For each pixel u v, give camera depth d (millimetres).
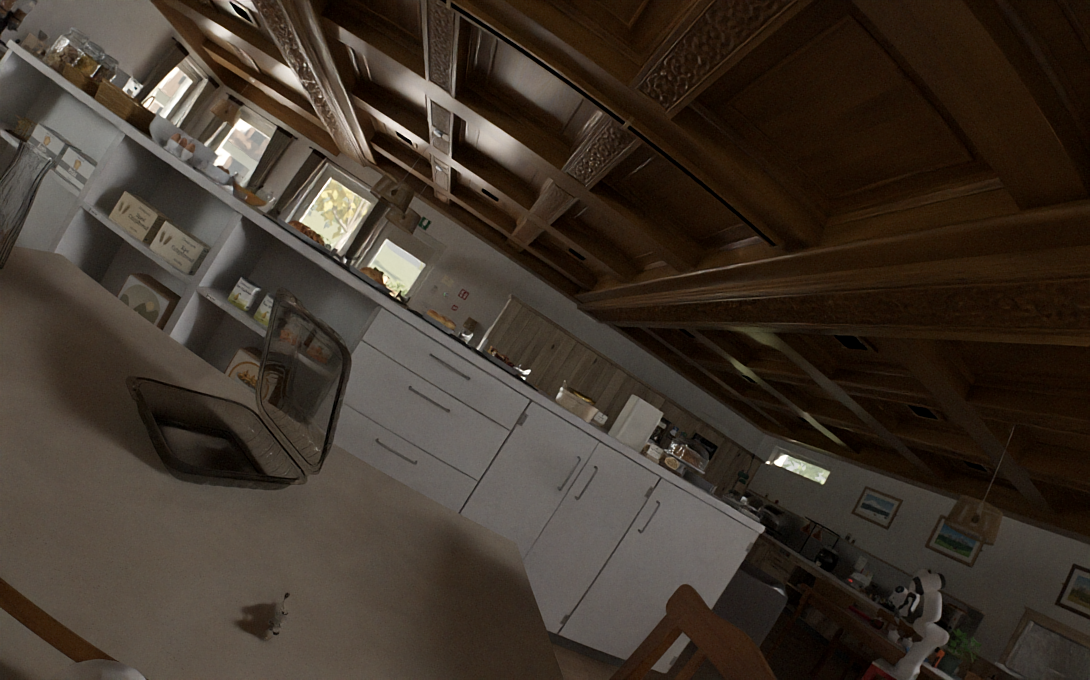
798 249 2927
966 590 4459
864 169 2191
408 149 6604
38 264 649
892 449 6158
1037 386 2652
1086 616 3106
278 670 333
